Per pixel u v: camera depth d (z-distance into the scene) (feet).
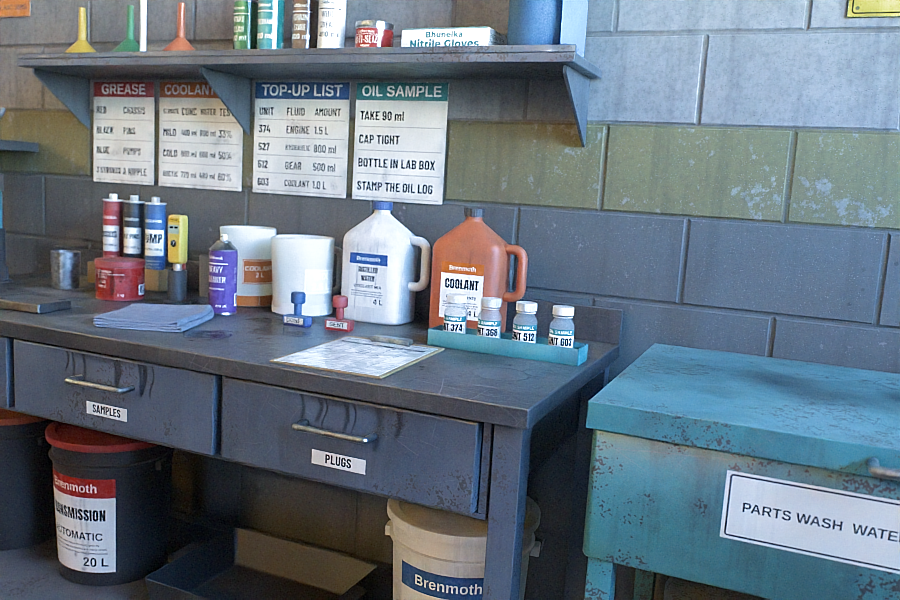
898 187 5.428
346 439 4.544
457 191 6.707
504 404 4.264
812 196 5.645
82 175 8.368
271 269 6.984
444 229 6.792
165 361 5.152
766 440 3.702
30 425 7.093
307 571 6.902
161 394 5.239
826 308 5.684
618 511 4.065
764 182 5.757
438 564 5.245
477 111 6.563
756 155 5.759
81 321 5.835
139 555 6.775
